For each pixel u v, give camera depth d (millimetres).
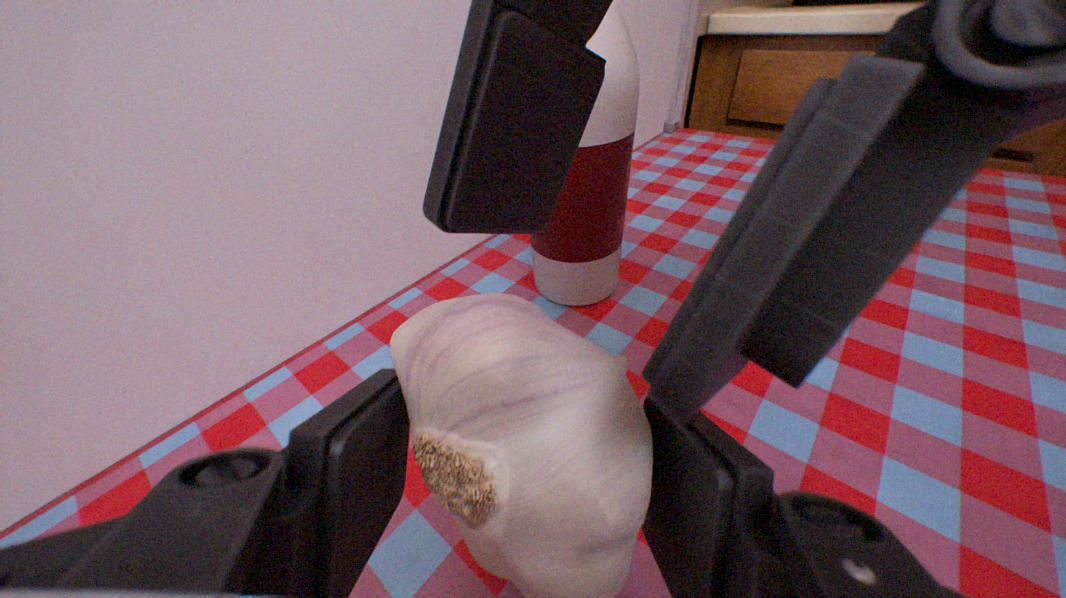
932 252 357
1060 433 219
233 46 218
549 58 70
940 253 355
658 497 82
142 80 197
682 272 359
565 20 70
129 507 222
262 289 273
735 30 818
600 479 69
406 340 84
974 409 234
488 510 76
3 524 216
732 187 490
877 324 292
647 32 531
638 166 564
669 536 75
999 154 696
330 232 295
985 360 261
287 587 51
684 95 644
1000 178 459
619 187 274
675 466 75
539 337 77
